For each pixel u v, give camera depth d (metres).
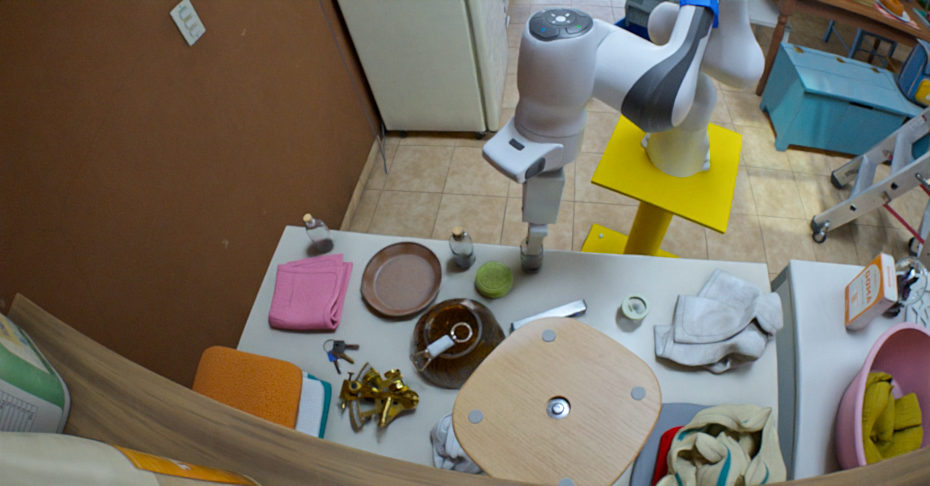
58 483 0.075
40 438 0.086
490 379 0.338
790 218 1.537
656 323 0.639
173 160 0.996
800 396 0.516
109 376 0.234
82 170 0.727
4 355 0.175
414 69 1.832
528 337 0.355
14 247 0.565
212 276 1.168
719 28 0.598
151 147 0.919
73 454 0.089
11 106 0.531
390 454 0.607
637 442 0.269
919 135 0.941
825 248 1.401
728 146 0.932
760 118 1.889
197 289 1.107
